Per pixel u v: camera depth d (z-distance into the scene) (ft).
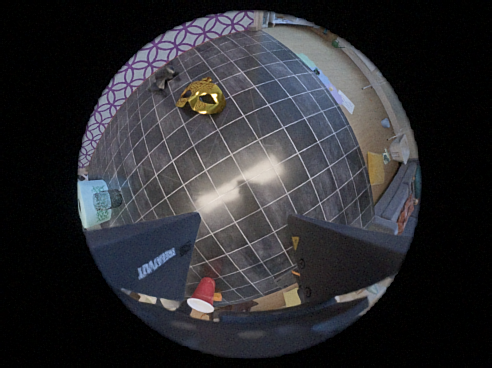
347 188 0.954
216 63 0.842
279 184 0.948
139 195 0.951
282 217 0.970
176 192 0.949
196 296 0.707
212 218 0.968
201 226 0.974
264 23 2.396
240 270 1.014
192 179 0.941
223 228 0.975
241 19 0.547
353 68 2.802
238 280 1.026
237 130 0.912
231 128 0.910
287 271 0.997
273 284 1.036
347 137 0.913
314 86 0.868
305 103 0.889
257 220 0.970
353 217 0.981
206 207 0.960
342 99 3.011
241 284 1.032
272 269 1.015
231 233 0.979
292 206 0.963
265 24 2.426
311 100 0.885
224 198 0.955
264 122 0.907
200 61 0.832
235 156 0.929
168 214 0.966
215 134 0.913
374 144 3.178
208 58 0.830
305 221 0.233
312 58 2.864
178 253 0.184
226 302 1.066
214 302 1.069
